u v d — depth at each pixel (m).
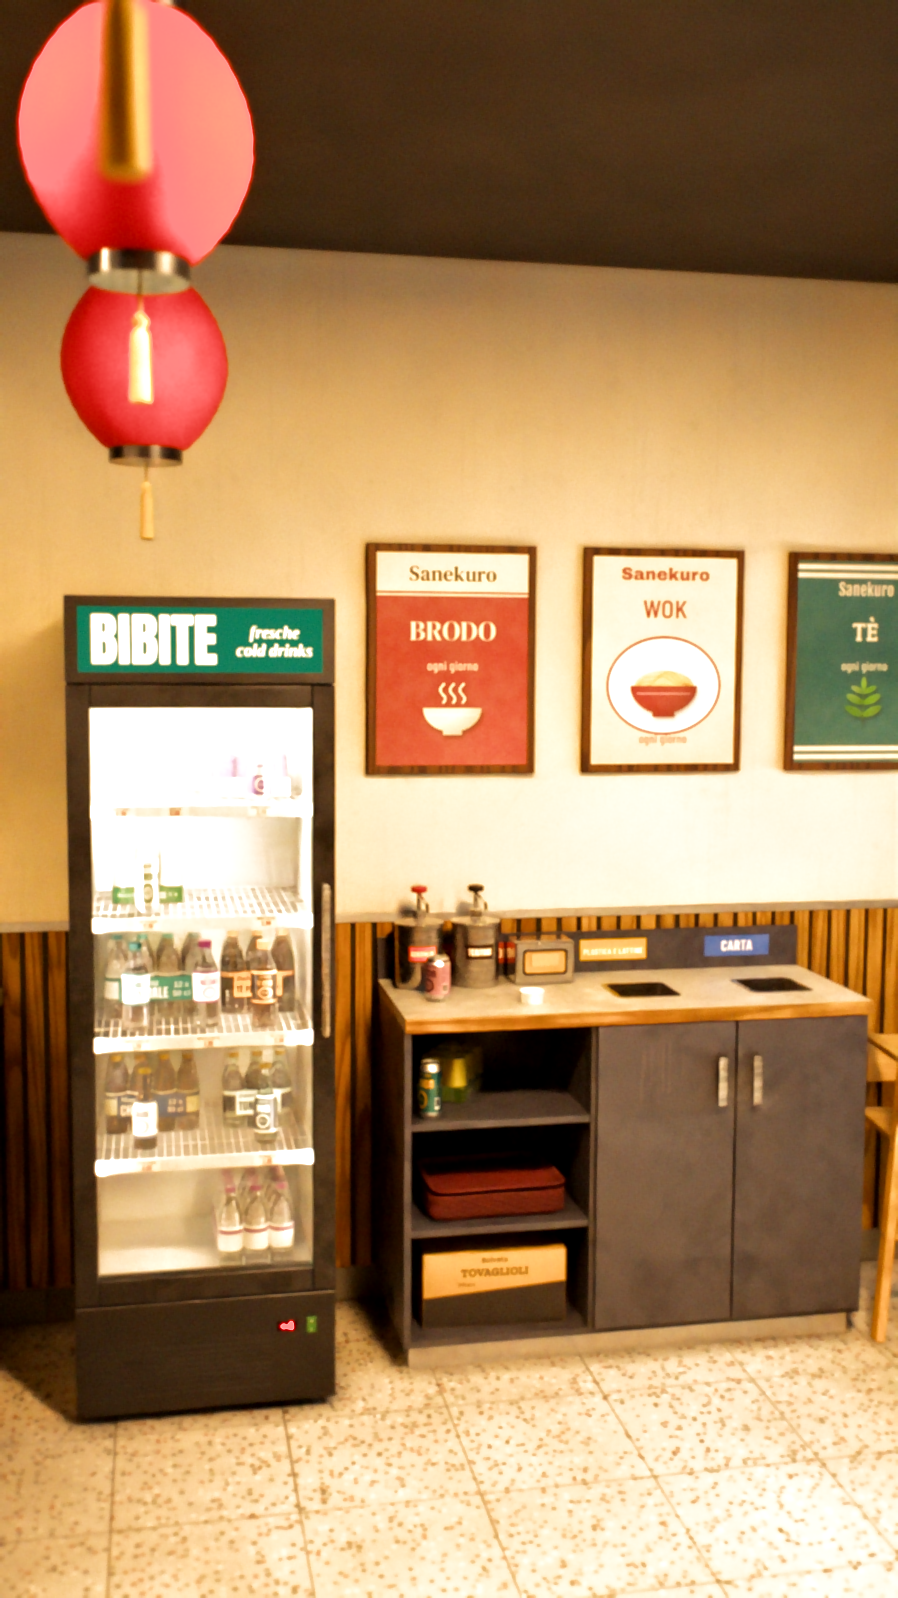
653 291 4.254
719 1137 3.960
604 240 3.957
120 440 2.874
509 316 4.182
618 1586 2.996
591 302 4.223
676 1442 3.552
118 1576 3.020
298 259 4.059
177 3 1.814
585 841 4.356
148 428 2.850
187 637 3.469
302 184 3.508
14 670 4.010
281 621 3.507
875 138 3.181
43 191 1.799
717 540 4.354
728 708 4.376
